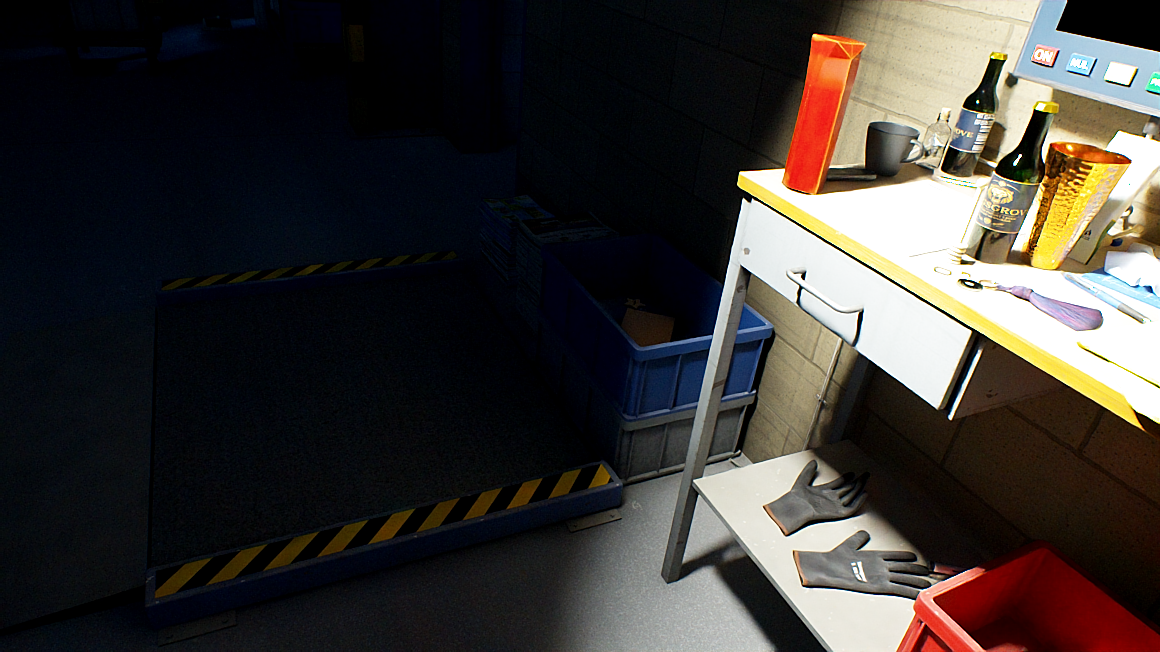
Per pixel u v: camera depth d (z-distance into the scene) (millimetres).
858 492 1462
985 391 917
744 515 1434
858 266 999
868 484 1545
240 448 1869
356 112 4142
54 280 2573
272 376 2139
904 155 1210
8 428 1903
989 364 888
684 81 2085
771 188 1136
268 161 3756
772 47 1741
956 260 942
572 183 2860
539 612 1578
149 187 3340
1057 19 1045
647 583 1670
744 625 1595
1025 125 1224
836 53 1026
